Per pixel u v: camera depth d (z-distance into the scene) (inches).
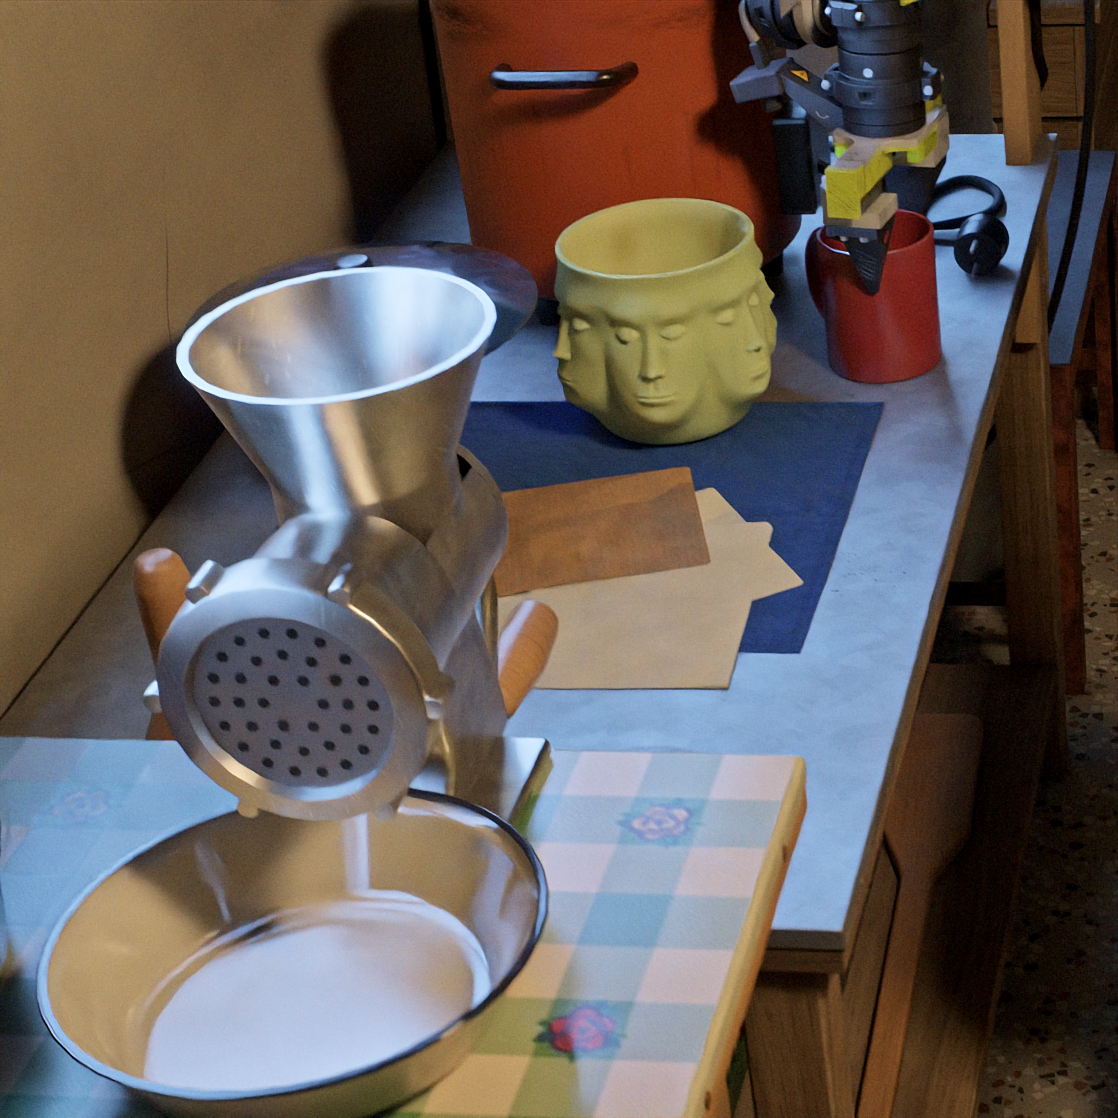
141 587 54.59
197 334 43.33
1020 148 87.60
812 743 60.07
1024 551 96.30
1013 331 79.58
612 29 73.57
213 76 76.05
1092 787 100.80
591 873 45.67
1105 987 90.89
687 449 72.33
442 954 43.90
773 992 55.70
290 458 42.07
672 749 60.22
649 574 66.63
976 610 112.10
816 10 71.39
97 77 69.10
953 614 111.95
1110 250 118.28
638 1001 42.70
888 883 87.96
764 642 63.76
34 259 65.99
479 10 74.24
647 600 65.56
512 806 46.90
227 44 76.95
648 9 73.54
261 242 79.57
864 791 58.36
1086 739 103.53
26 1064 42.34
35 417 66.17
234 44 77.43
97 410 69.42
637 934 44.17
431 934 44.36
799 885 55.65
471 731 47.40
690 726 60.96
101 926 43.00
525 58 74.28
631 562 67.08
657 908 44.73
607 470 71.58
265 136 79.72
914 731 94.40
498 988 40.33
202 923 44.41
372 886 45.11
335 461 42.03
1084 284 104.50
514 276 69.43
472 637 47.37
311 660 41.01
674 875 45.48
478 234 79.25
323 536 42.33
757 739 60.34
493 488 45.82
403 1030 42.32
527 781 47.55
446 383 41.98
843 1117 58.15
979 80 103.00
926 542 67.37
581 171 75.65
